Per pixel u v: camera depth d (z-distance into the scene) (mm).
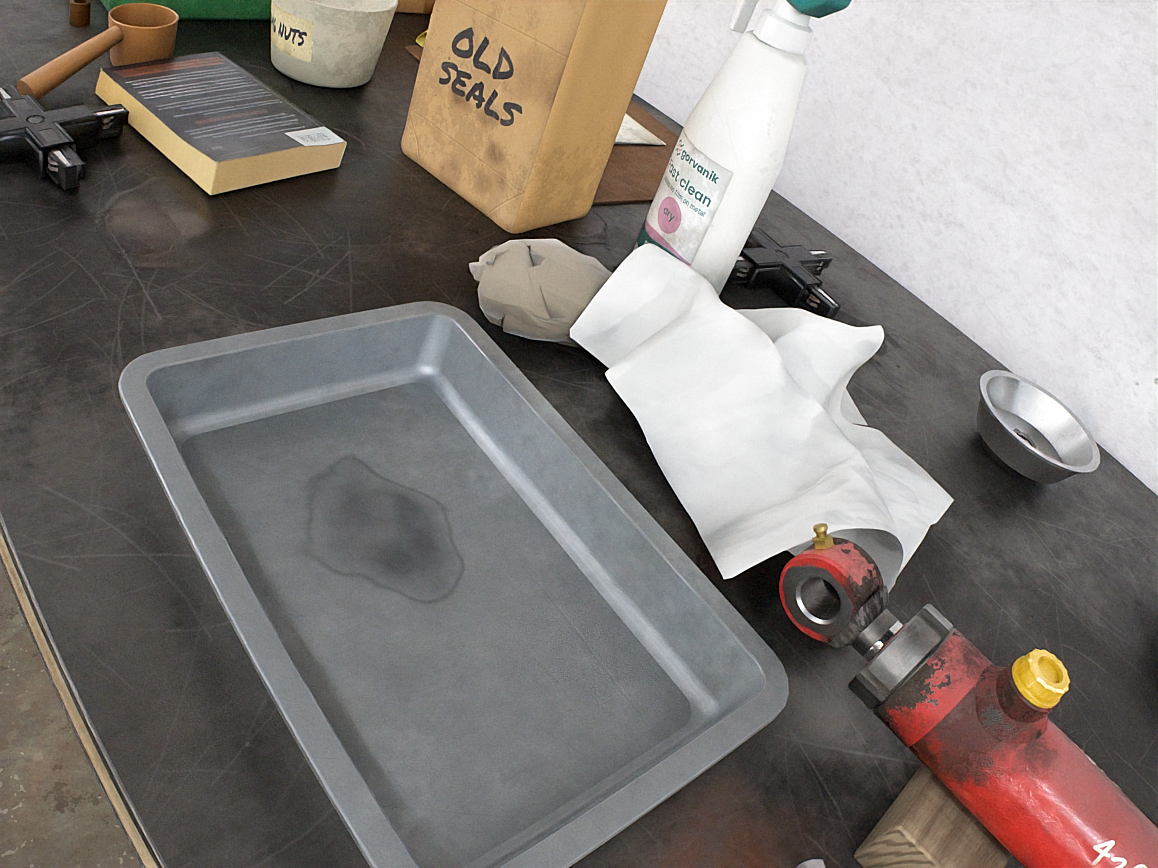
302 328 414
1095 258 700
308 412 424
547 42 545
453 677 340
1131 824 280
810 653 414
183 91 598
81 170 496
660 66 989
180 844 260
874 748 381
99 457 366
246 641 283
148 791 269
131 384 351
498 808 304
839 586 348
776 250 696
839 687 403
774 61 510
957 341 744
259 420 409
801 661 408
